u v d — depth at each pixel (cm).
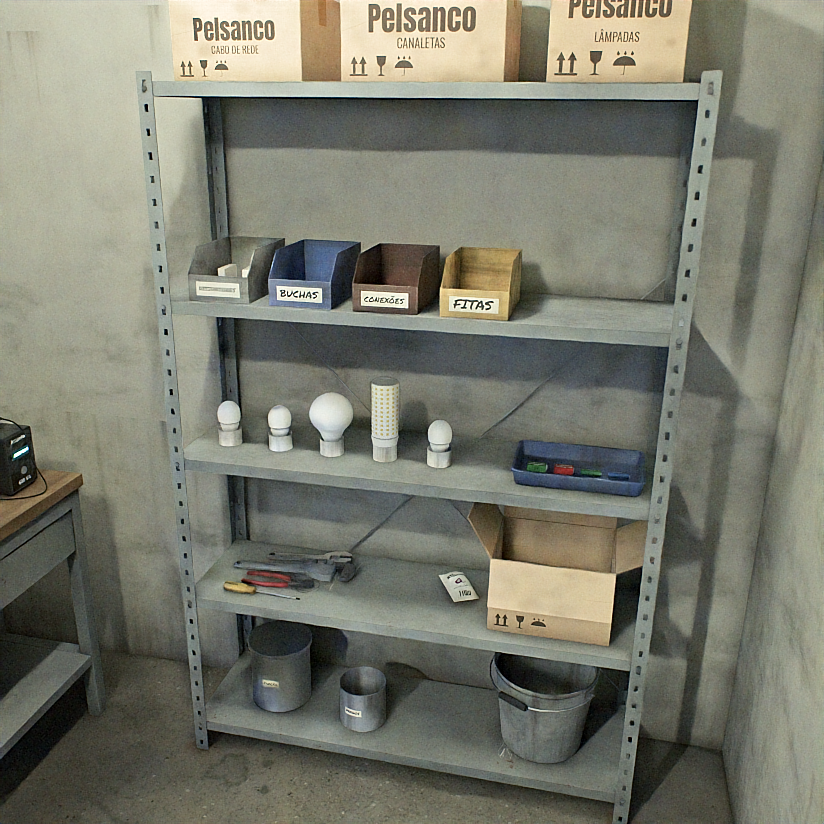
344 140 212.5
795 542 181.9
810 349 184.1
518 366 221.2
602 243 206.2
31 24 221.4
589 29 162.8
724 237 199.4
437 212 213.0
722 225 198.6
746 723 214.6
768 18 182.9
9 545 207.4
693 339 208.7
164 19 213.0
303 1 174.9
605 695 247.7
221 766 236.4
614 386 217.1
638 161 198.3
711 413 213.6
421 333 224.4
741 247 199.2
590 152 200.1
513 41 178.8
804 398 185.4
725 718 241.1
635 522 219.8
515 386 223.2
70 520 231.6
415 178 211.5
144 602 276.5
